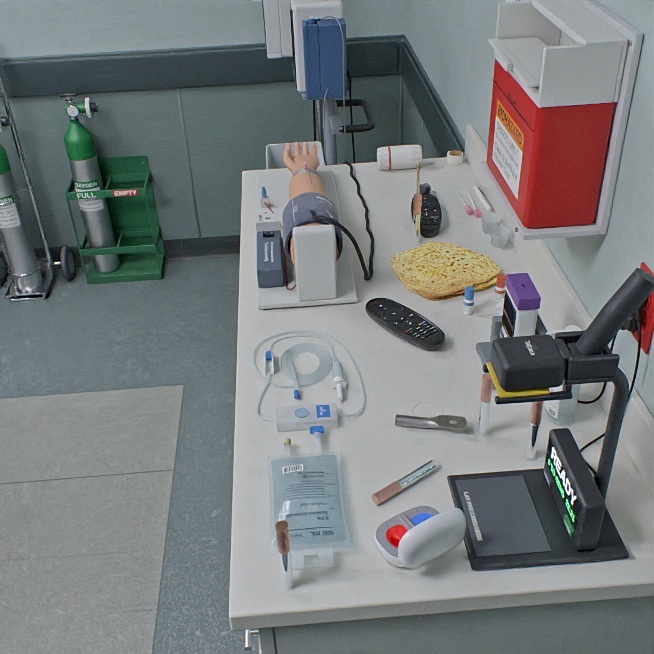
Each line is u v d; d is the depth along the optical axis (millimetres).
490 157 1474
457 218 1900
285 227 1624
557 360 950
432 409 1342
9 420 2770
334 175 2129
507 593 1043
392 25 3132
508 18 1362
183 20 3069
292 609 1035
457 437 1284
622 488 1182
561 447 1114
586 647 1138
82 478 2526
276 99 3263
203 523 2353
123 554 2273
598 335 951
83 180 3243
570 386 970
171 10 3046
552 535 1101
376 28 3134
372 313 1540
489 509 1141
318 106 2963
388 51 3168
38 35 3065
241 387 1411
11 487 2507
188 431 2685
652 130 1115
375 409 1348
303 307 1613
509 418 1316
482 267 1676
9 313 3328
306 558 1100
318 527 1108
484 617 1084
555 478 1133
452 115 2387
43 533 2349
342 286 1642
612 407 1031
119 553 2276
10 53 3095
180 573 2210
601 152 1229
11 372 2995
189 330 3173
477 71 2055
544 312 1563
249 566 1093
